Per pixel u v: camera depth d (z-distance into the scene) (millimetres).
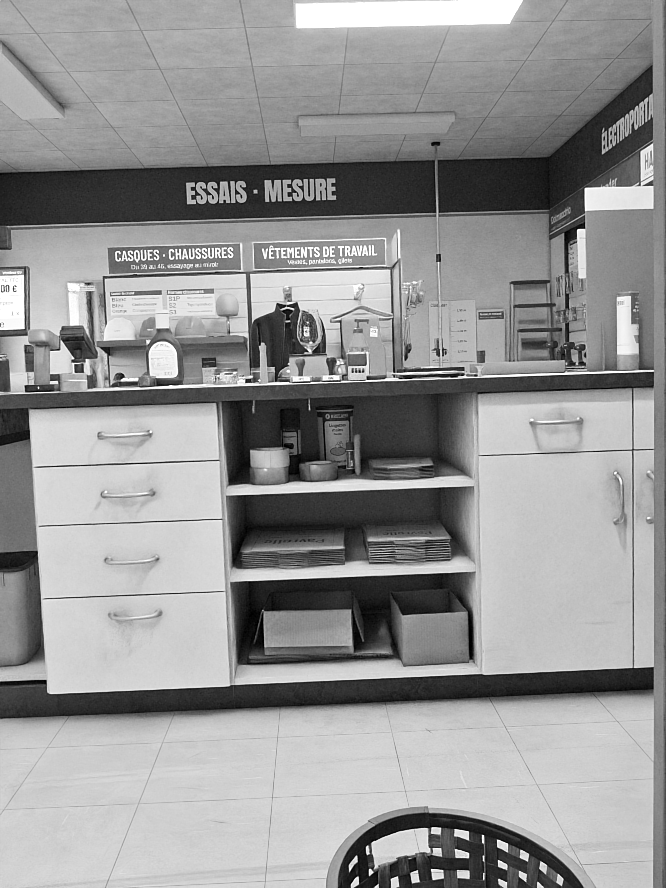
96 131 6496
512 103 6159
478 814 1322
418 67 5356
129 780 1905
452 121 6322
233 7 4383
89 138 6678
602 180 5882
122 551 2179
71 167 7568
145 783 1889
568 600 2227
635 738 2028
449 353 7928
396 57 5171
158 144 6924
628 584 2228
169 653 2207
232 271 5626
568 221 6677
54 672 2202
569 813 1700
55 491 2161
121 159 7356
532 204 7836
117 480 2163
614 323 2527
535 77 5614
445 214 7821
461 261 7863
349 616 2309
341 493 2824
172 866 1563
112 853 1612
